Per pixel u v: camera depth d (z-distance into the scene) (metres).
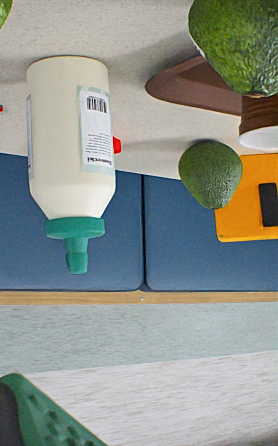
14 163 1.284
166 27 0.508
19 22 0.485
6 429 0.074
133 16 0.486
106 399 1.395
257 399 1.709
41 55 0.548
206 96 0.638
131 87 0.636
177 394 1.530
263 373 1.745
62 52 0.545
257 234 0.887
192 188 0.813
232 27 0.400
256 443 1.673
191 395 1.558
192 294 1.612
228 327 1.691
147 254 1.488
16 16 0.475
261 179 0.901
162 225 1.522
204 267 1.594
